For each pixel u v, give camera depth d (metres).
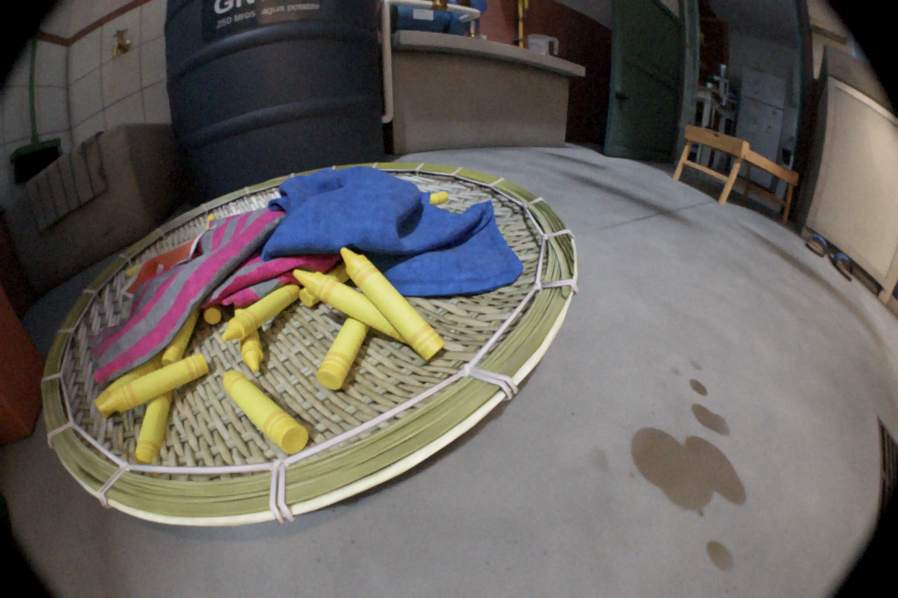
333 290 0.182
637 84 0.983
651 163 1.245
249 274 0.209
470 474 0.132
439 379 0.159
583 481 0.123
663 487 0.109
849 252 0.352
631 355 0.191
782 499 0.071
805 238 0.558
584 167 0.818
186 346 0.195
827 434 0.083
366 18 0.478
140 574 0.051
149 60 0.460
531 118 1.090
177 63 0.323
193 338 0.206
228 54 0.339
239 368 0.182
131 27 0.310
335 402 0.161
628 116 1.069
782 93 1.343
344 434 0.101
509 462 0.136
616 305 0.240
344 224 0.225
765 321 0.208
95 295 0.194
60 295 0.293
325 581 0.084
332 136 0.559
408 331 0.175
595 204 0.485
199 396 0.158
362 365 0.187
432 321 0.222
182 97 0.374
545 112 1.103
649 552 0.084
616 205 0.492
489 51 0.764
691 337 0.201
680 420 0.141
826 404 0.103
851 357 0.126
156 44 0.437
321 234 0.216
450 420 0.099
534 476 0.129
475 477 0.130
